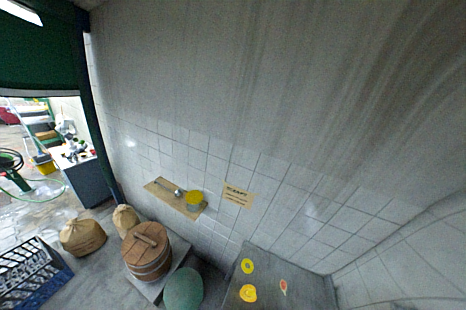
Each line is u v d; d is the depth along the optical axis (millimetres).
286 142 535
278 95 484
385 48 298
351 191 481
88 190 1500
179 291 801
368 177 436
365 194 459
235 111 586
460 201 313
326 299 590
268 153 588
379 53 309
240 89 540
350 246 560
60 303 804
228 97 576
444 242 314
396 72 305
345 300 504
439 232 326
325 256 647
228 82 551
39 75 689
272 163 597
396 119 342
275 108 506
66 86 848
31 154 2259
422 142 326
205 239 1160
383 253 445
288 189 608
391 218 436
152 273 814
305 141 500
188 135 769
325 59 379
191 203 767
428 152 326
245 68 500
